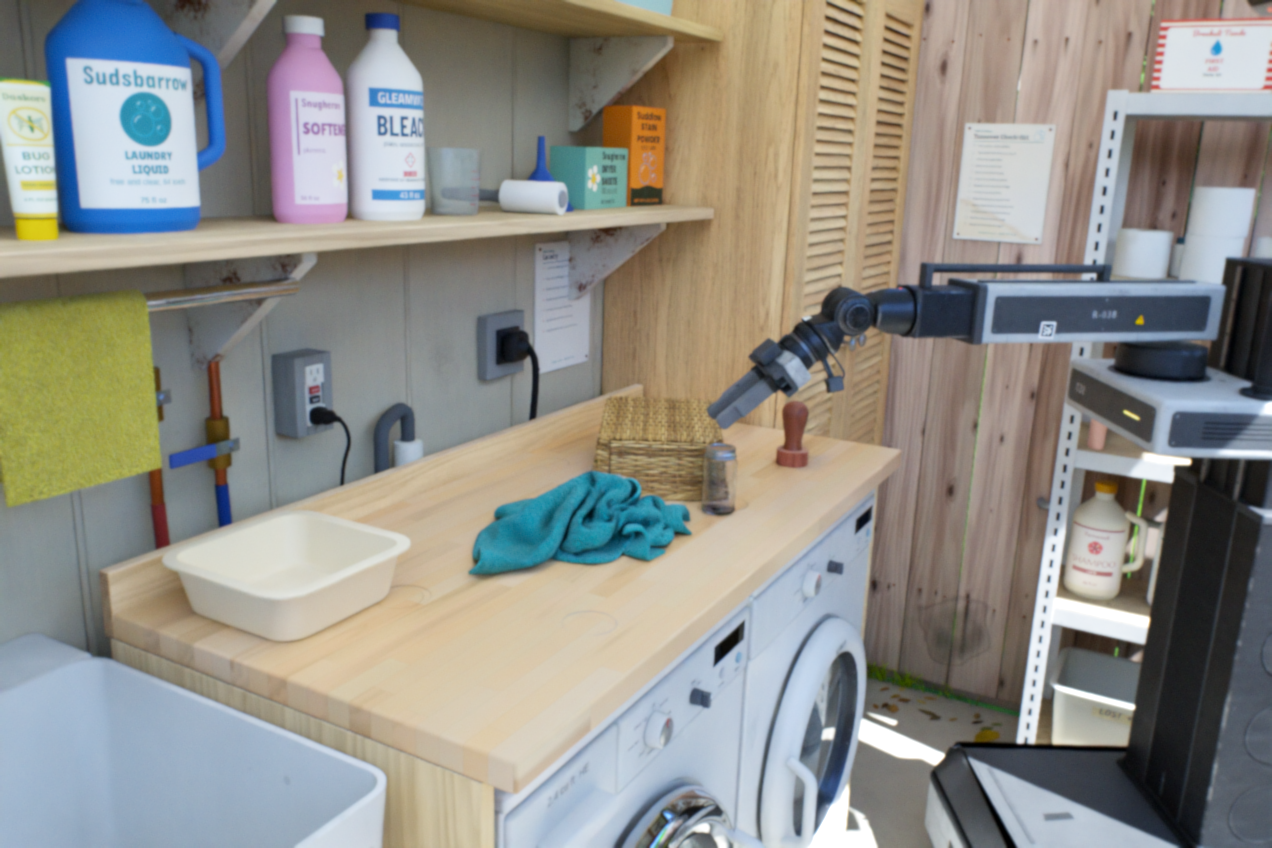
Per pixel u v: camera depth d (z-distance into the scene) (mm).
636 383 2318
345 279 1628
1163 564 2019
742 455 1955
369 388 1712
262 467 1539
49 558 1269
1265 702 1797
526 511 1462
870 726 2787
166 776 1163
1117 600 2459
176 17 1283
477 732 997
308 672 1099
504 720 1020
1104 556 2427
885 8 2335
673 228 2196
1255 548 1730
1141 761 2080
